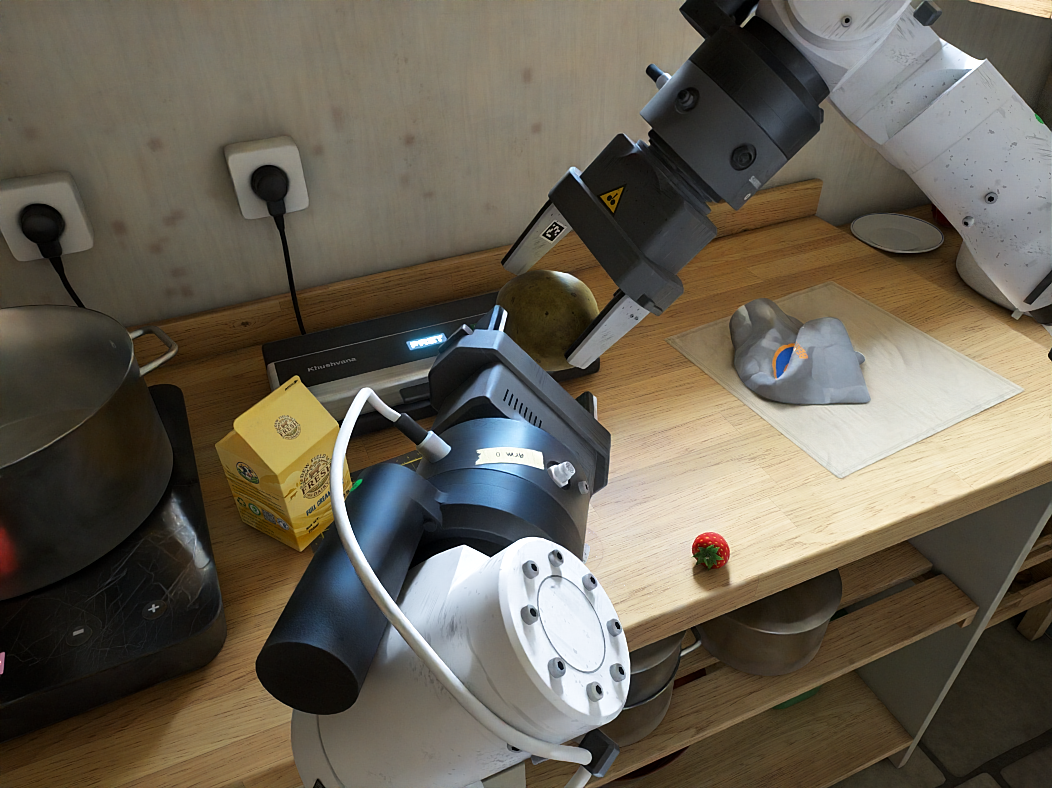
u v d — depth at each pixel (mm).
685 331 1016
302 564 721
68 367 776
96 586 629
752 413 880
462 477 324
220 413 903
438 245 1058
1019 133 405
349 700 244
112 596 620
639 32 998
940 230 1274
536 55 961
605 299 1087
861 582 1179
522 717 233
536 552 263
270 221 947
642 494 782
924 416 866
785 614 1001
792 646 1014
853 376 897
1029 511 1020
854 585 1175
